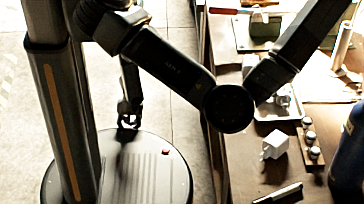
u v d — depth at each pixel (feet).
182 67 3.585
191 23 10.313
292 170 4.289
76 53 5.066
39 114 8.717
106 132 7.287
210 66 7.672
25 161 8.054
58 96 5.027
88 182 6.098
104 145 7.130
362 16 5.664
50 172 6.835
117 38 3.637
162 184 6.681
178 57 3.589
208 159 8.028
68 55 4.752
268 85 3.505
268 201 4.038
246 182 4.215
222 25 5.593
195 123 8.531
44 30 4.512
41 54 4.646
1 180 7.818
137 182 6.702
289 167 4.310
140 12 3.716
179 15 10.494
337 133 4.550
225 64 5.174
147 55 3.626
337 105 4.776
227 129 3.506
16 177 7.851
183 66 3.583
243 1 5.814
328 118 4.670
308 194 4.129
